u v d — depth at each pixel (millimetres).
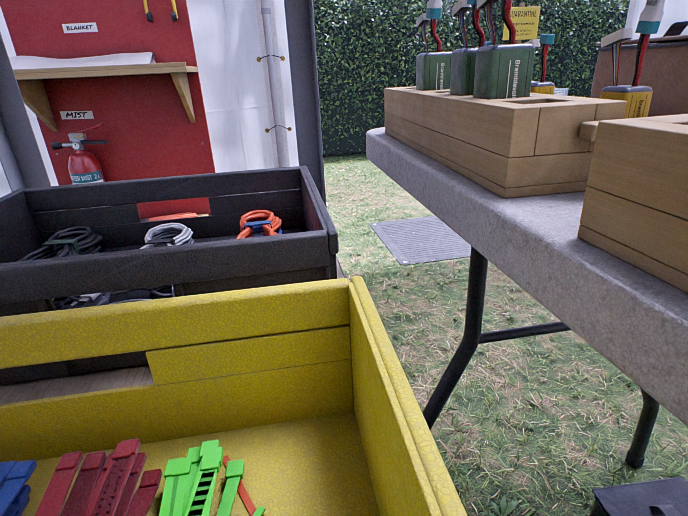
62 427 296
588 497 888
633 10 2006
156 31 1543
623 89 345
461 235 365
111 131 1645
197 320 281
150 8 1513
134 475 266
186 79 1590
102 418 299
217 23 1731
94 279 357
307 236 377
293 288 286
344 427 319
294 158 1997
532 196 321
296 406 323
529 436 1038
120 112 1625
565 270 234
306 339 300
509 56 357
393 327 1494
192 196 626
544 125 301
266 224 570
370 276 1864
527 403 1125
